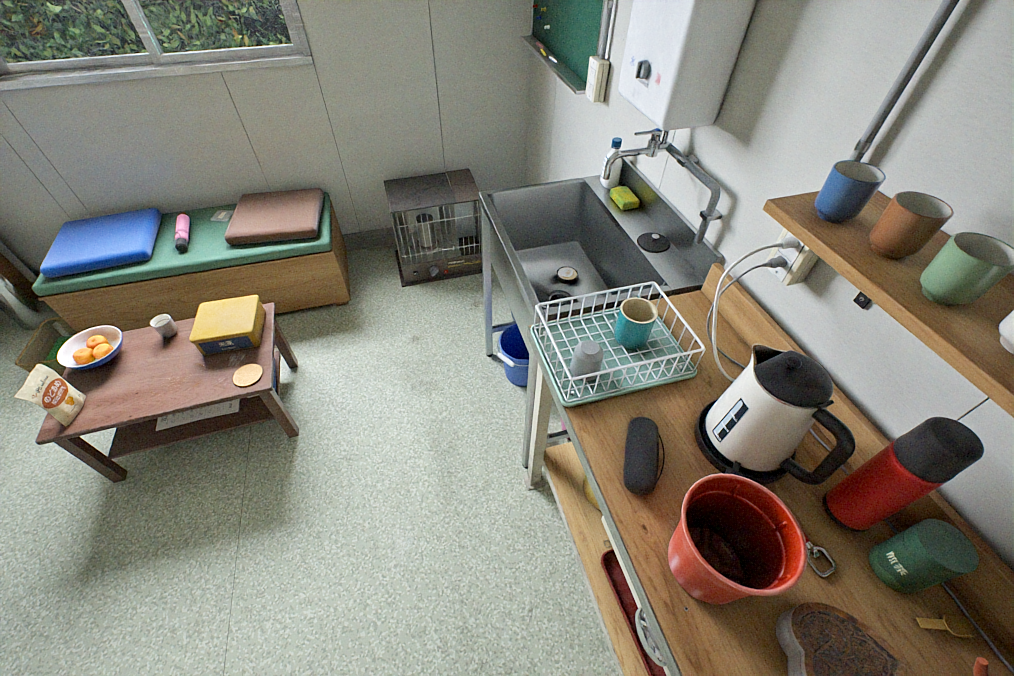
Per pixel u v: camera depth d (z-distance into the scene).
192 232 2.105
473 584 1.490
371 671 1.334
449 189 2.289
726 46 0.945
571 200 1.625
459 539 1.585
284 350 2.004
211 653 1.363
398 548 1.565
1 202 2.028
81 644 1.378
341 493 1.696
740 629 0.683
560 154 2.068
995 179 0.610
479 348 2.180
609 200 1.492
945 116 0.649
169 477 1.738
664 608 0.702
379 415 1.926
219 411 1.789
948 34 0.628
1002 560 0.690
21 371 2.083
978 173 0.626
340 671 1.334
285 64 1.927
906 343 0.764
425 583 1.492
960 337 0.532
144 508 1.658
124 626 1.409
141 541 1.580
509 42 2.116
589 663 1.347
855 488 0.733
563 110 1.938
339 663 1.347
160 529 1.607
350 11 1.873
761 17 0.909
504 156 2.522
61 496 1.688
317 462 1.781
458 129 2.345
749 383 0.756
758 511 0.686
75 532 1.600
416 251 2.480
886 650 0.624
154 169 2.098
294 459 1.789
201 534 1.596
